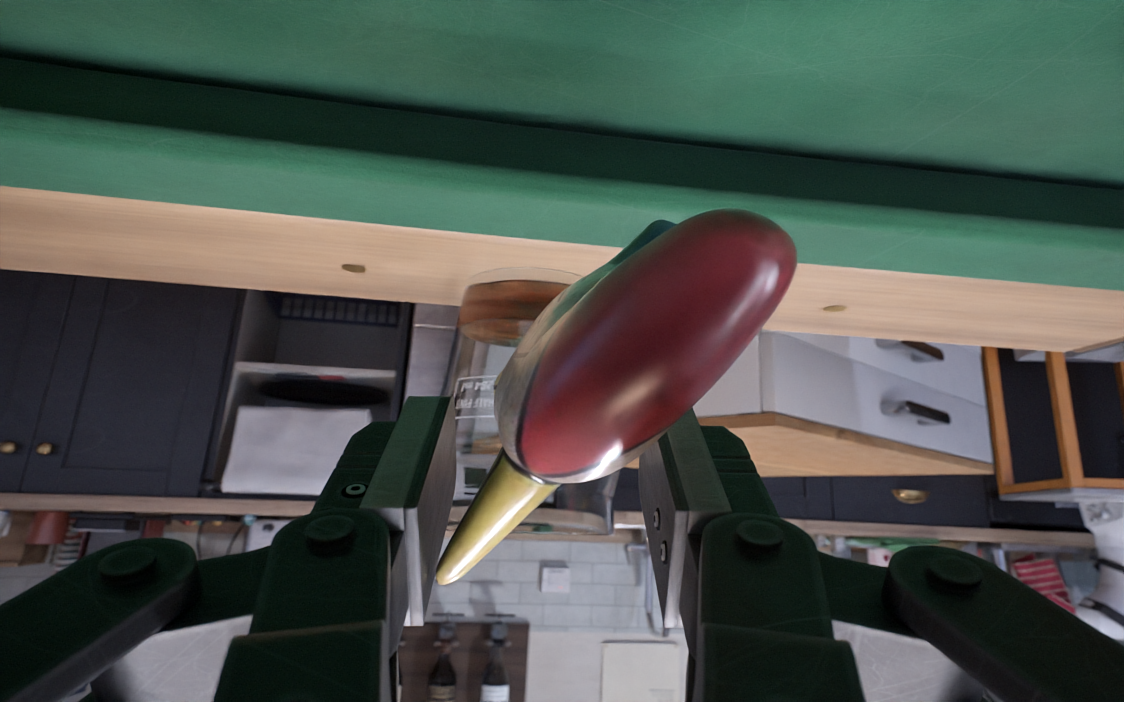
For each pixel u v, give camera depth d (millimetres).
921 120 269
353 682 66
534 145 264
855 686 66
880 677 88
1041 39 226
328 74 253
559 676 2567
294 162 239
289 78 256
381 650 69
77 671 75
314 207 267
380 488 103
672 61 240
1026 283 326
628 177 257
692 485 105
